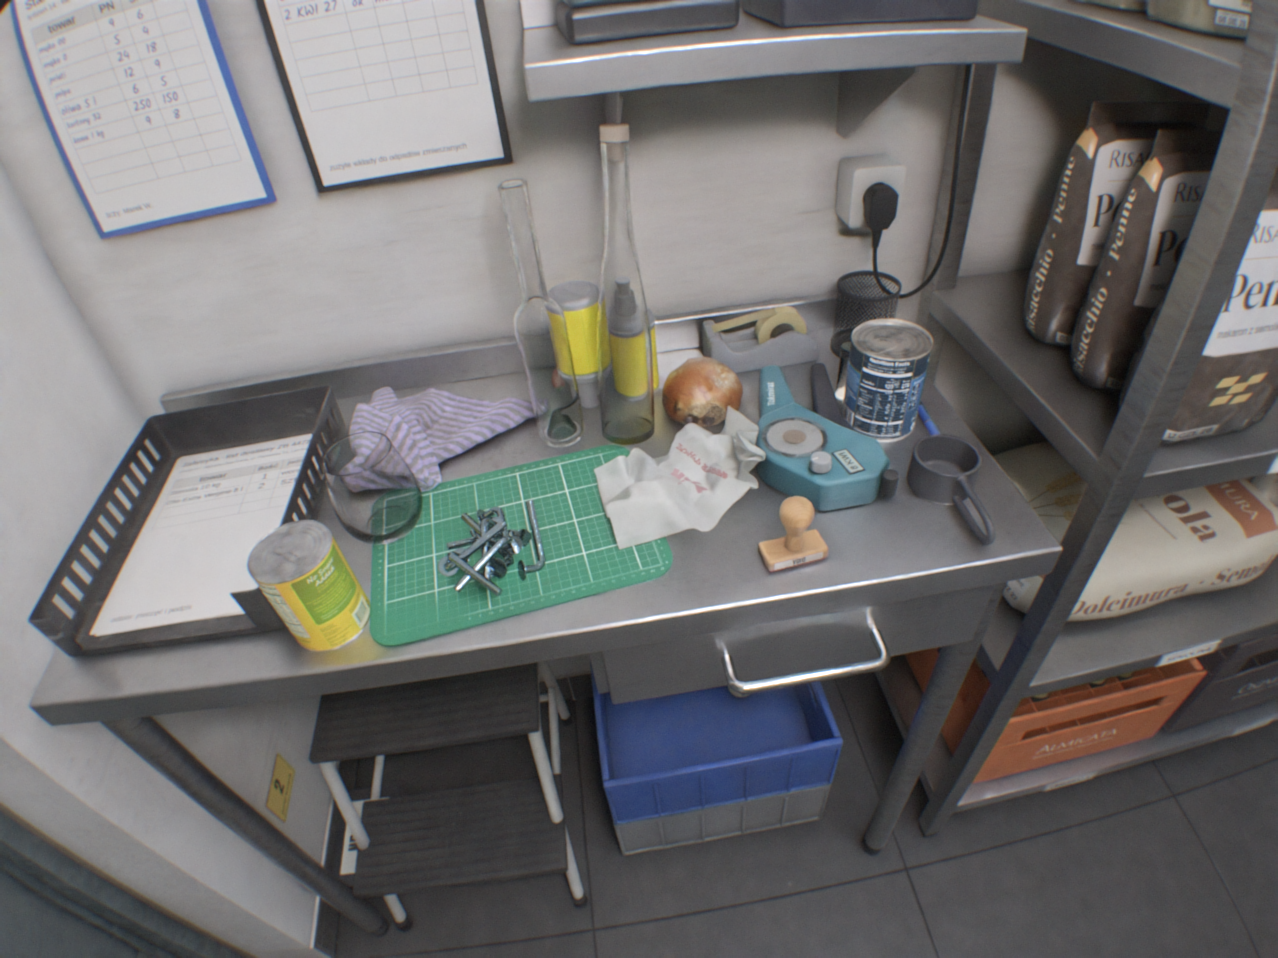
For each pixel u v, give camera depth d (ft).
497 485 2.571
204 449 2.903
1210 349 1.940
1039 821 4.213
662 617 2.080
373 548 2.372
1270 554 3.072
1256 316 1.891
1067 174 2.295
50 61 1.998
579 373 2.712
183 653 2.096
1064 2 2.063
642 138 2.628
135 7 1.966
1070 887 3.886
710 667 2.356
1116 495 2.171
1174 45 1.547
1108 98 2.718
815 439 2.428
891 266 3.151
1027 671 2.888
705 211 2.860
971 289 3.115
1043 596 2.627
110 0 1.927
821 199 2.892
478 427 2.767
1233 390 2.061
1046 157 2.877
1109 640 3.117
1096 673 3.030
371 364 3.029
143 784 2.657
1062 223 2.385
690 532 2.329
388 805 3.891
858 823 4.341
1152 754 3.975
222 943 3.517
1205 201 1.587
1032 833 4.163
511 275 2.926
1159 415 1.950
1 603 2.095
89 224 2.476
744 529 2.321
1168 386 1.875
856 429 2.627
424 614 2.138
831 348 3.092
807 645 2.351
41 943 2.442
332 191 2.580
